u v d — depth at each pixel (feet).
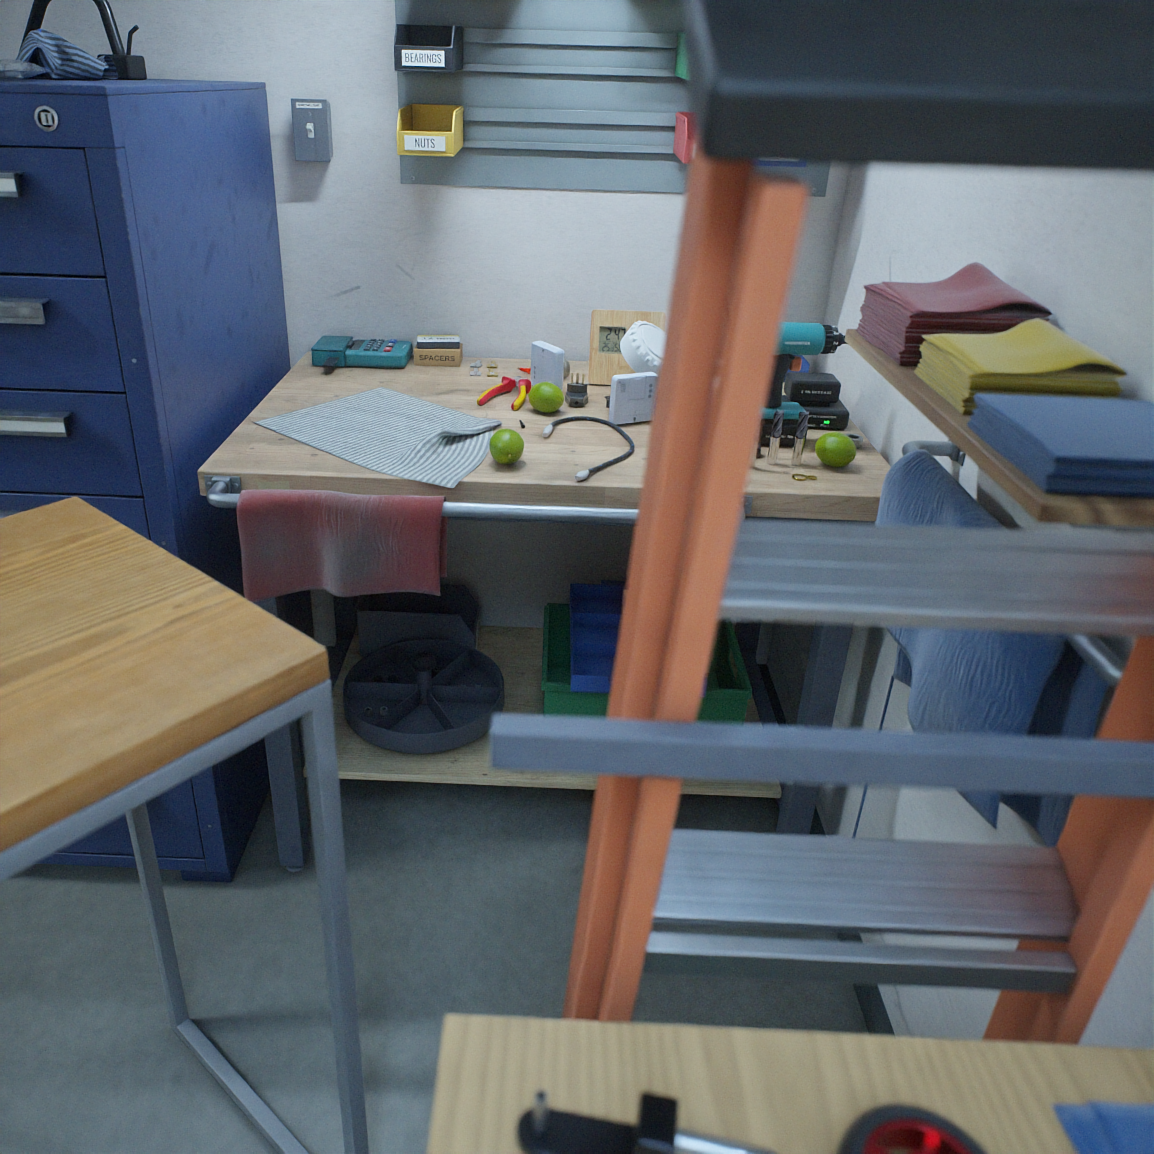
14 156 4.082
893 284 3.957
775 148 1.324
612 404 5.500
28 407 4.594
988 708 3.318
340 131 6.238
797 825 5.842
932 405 3.207
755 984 5.515
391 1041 5.132
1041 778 1.860
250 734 2.711
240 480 4.792
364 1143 3.914
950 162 1.330
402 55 5.417
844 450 4.918
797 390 5.535
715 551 1.701
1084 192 3.431
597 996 2.576
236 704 2.638
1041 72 1.294
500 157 6.262
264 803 6.766
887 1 1.466
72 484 4.770
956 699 3.474
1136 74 1.293
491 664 6.744
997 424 2.797
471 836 6.526
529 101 6.105
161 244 4.557
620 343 5.740
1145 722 2.135
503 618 7.863
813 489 4.759
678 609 1.812
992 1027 2.908
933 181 4.818
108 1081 4.890
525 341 6.818
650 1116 1.844
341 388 6.065
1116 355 3.198
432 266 6.606
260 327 6.149
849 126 1.296
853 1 1.465
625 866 2.317
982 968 2.308
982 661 3.328
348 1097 3.721
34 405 4.589
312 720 2.904
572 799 6.886
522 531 7.498
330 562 4.663
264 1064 4.995
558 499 4.775
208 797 5.653
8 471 4.751
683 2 5.828
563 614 6.893
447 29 5.895
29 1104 4.772
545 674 6.065
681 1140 1.840
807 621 1.923
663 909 2.399
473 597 7.436
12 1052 5.019
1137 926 2.972
